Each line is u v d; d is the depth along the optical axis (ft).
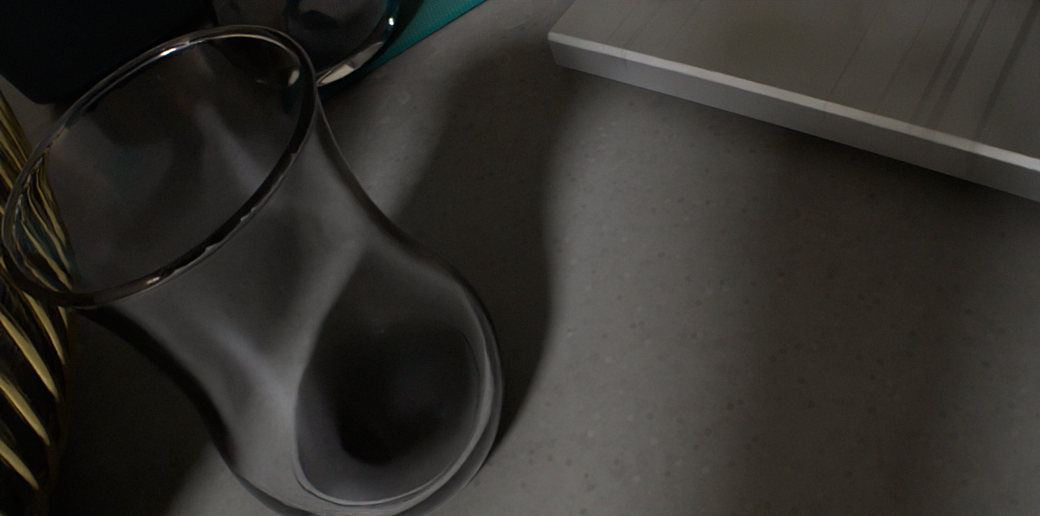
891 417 0.502
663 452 0.531
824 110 0.589
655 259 0.618
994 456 0.470
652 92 0.719
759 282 0.583
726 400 0.539
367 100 0.819
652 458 0.530
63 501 0.636
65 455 0.663
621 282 0.615
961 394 0.497
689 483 0.514
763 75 0.618
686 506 0.506
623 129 0.703
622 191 0.664
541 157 0.710
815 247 0.587
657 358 0.571
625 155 0.685
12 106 1.027
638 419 0.549
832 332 0.546
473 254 0.668
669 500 0.511
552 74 0.767
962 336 0.518
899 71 0.585
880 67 0.592
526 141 0.726
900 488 0.476
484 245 0.671
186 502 0.605
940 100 0.560
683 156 0.668
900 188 0.595
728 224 0.619
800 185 0.621
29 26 0.892
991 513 0.453
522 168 0.708
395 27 0.867
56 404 0.531
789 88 0.604
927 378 0.509
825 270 0.574
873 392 0.514
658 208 0.645
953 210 0.572
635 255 0.625
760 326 0.563
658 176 0.663
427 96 0.797
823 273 0.573
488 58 0.806
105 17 0.934
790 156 0.639
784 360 0.544
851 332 0.542
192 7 0.978
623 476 0.529
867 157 0.619
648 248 0.626
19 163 0.536
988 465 0.468
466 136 0.750
